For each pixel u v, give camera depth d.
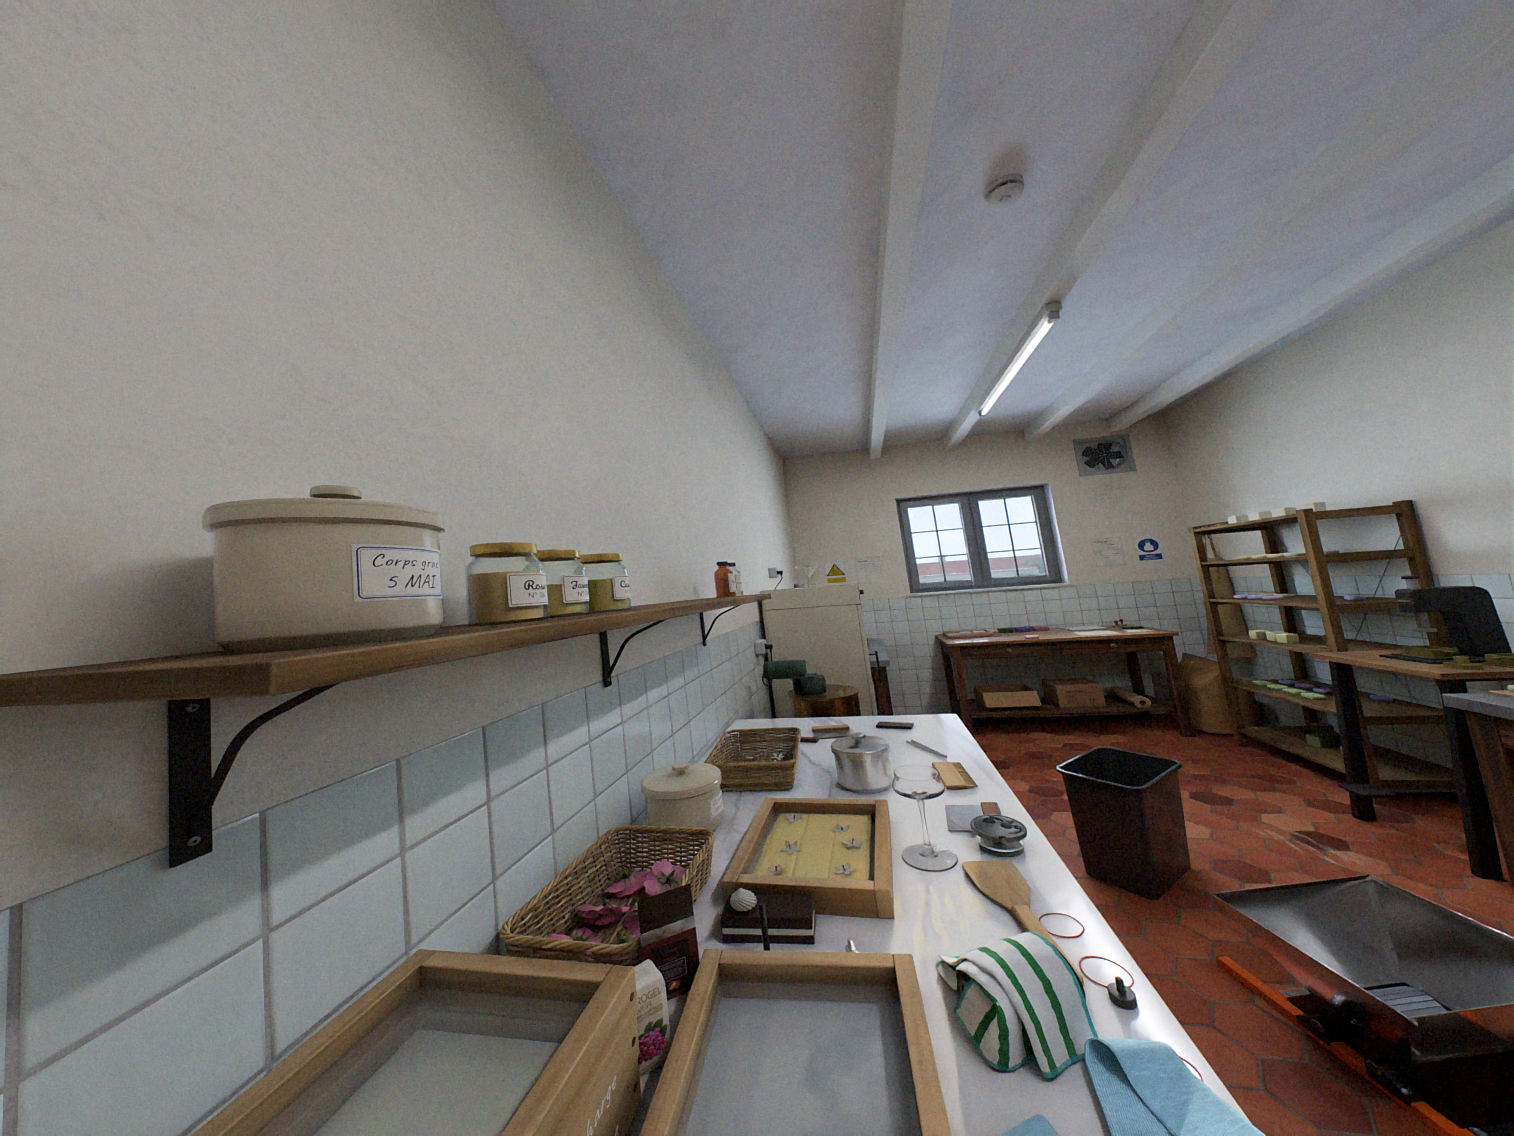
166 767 0.381
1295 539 3.000
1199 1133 0.410
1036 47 1.133
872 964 0.569
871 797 1.099
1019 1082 0.465
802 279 1.928
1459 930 1.205
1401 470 2.374
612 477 1.183
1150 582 3.952
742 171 1.411
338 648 0.325
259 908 0.424
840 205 1.565
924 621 4.247
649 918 0.593
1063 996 0.506
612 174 1.389
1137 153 1.327
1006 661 4.102
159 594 0.391
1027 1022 0.482
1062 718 3.912
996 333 2.481
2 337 0.335
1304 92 1.294
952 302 2.169
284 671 0.268
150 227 0.419
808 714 2.010
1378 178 1.617
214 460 0.438
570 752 0.874
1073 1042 0.488
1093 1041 0.479
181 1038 0.368
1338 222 1.822
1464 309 2.053
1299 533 2.967
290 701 0.375
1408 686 2.488
